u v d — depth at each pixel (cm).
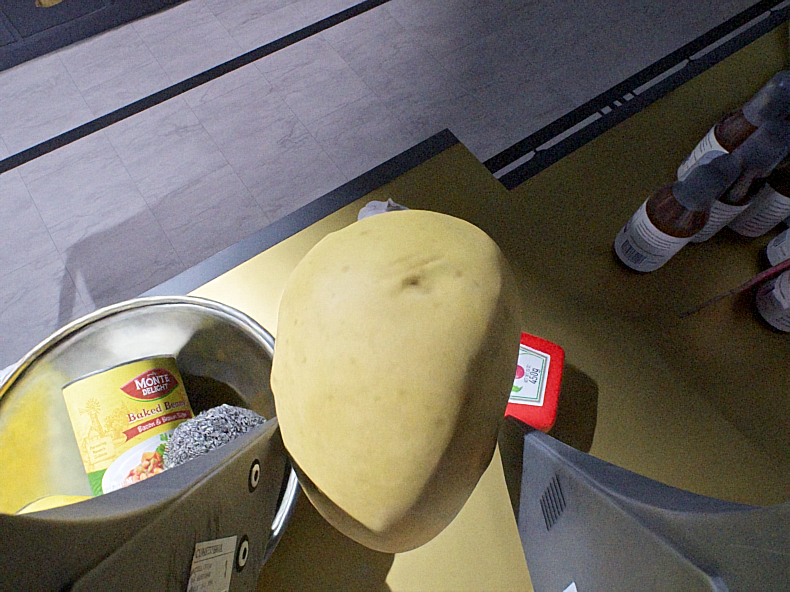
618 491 7.7
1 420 34.0
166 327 38.8
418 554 37.6
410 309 10.1
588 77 206.6
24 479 34.5
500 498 39.3
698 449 41.3
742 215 59.4
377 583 36.7
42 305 158.4
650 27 220.4
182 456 30.4
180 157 184.1
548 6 224.5
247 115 193.3
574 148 68.1
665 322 57.7
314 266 11.2
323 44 210.6
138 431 32.5
